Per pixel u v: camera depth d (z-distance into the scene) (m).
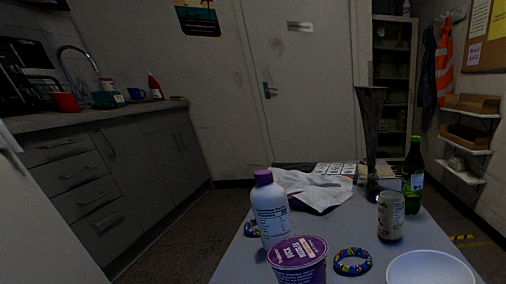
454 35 2.303
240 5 2.149
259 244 0.606
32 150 1.115
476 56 1.993
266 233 0.544
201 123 2.506
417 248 0.609
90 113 1.365
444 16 2.408
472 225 2.255
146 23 2.074
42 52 1.382
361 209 0.791
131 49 2.130
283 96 2.553
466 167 2.330
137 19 2.051
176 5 2.062
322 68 2.511
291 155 2.856
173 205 2.055
